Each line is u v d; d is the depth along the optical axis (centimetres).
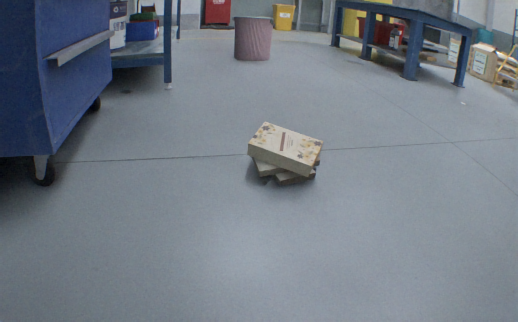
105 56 103.9
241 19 208.1
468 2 560.4
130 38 180.3
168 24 130.0
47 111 54.9
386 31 291.6
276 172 78.9
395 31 248.3
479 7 572.7
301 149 77.8
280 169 78.5
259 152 78.7
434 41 596.5
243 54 219.8
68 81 67.3
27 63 47.5
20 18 42.4
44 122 54.5
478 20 591.6
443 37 596.0
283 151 76.7
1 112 49.9
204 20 484.2
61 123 63.5
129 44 169.3
